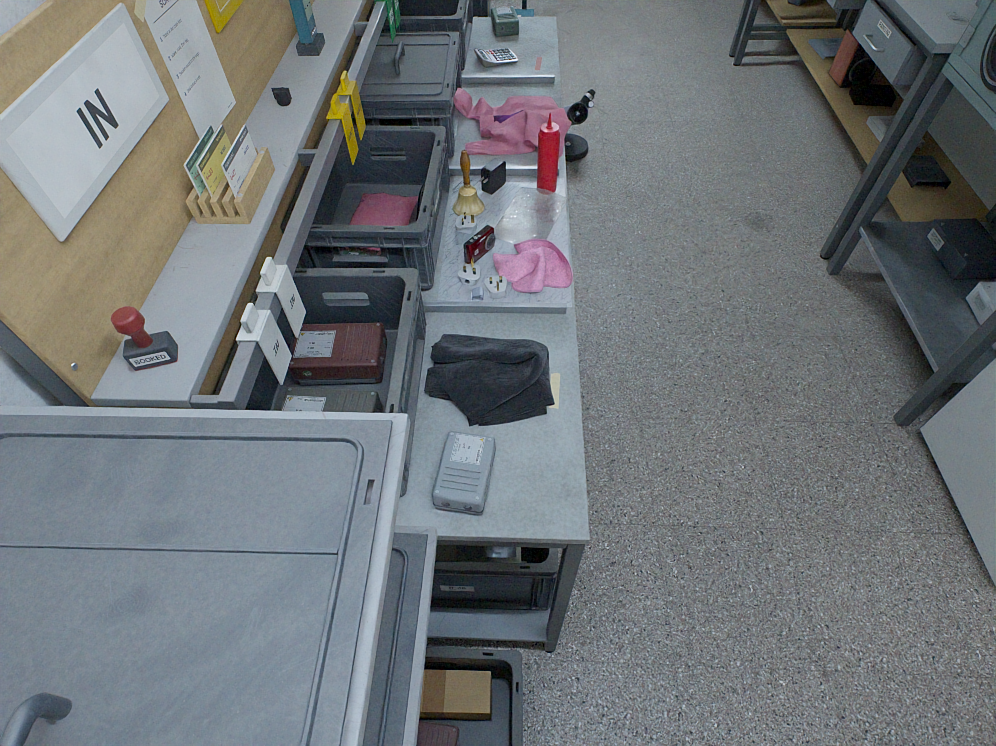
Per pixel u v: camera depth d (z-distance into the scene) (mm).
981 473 1658
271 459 519
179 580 455
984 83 1638
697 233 2644
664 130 3176
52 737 392
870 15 2175
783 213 2716
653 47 3786
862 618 1623
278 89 1037
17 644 429
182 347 704
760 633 1606
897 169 2052
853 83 2988
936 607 1636
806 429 2000
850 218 2343
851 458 1928
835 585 1680
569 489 991
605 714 1497
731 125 3190
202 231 839
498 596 1485
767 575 1702
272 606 441
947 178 2460
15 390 638
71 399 664
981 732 1453
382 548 483
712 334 2273
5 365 625
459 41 1829
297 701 402
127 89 706
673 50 3753
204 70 885
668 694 1521
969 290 2025
